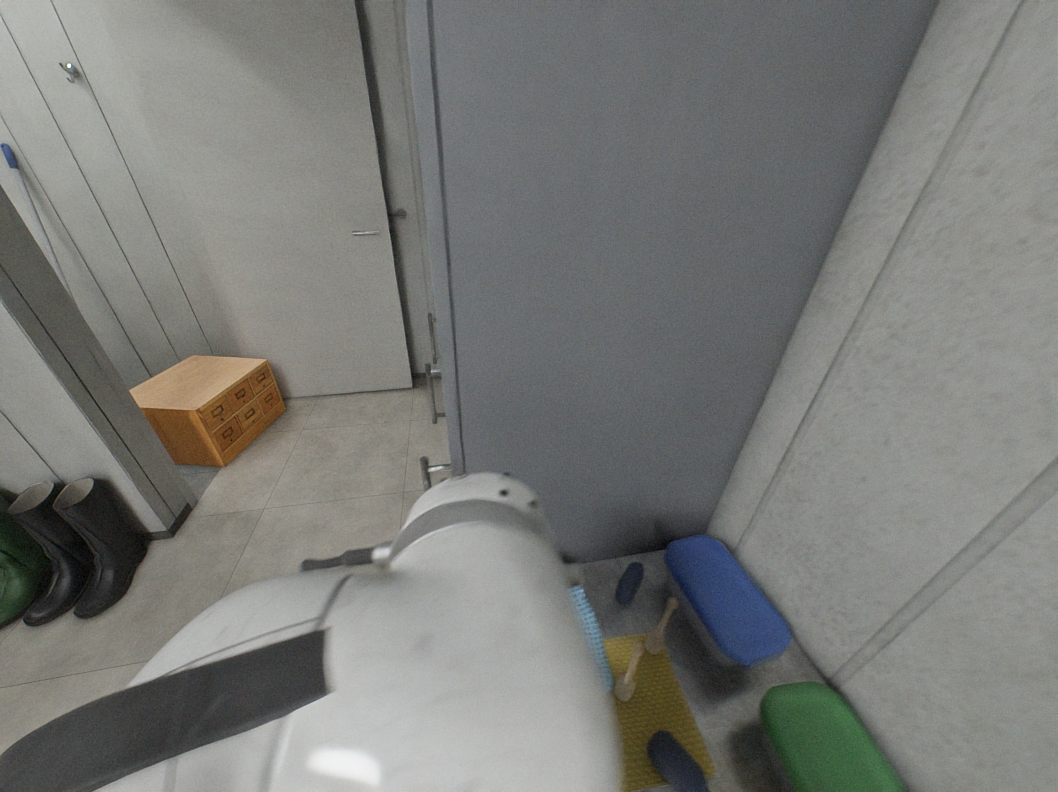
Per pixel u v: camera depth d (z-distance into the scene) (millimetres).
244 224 1908
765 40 316
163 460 1536
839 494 451
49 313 1144
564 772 77
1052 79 272
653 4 289
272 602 96
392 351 2447
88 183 1829
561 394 467
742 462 603
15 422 1193
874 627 424
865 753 377
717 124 343
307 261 2061
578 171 339
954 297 335
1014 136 292
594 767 81
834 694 416
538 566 130
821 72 338
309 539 1575
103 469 1337
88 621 1271
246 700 76
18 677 1132
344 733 76
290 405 2387
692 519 675
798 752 373
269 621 90
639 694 463
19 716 1056
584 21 286
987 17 302
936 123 337
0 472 1267
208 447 1842
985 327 317
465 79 289
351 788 72
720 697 466
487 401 450
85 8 1546
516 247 363
